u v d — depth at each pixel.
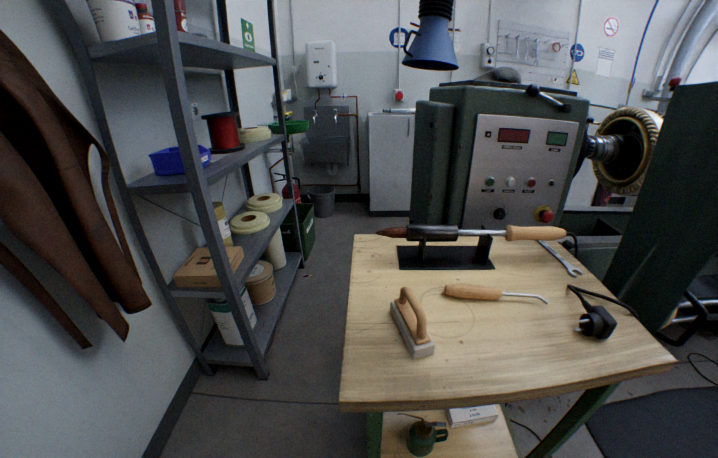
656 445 0.761
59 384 0.511
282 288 1.521
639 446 0.764
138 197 0.822
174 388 0.942
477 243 0.625
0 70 0.377
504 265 0.544
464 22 2.134
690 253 0.520
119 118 0.713
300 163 2.773
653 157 0.615
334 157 2.411
